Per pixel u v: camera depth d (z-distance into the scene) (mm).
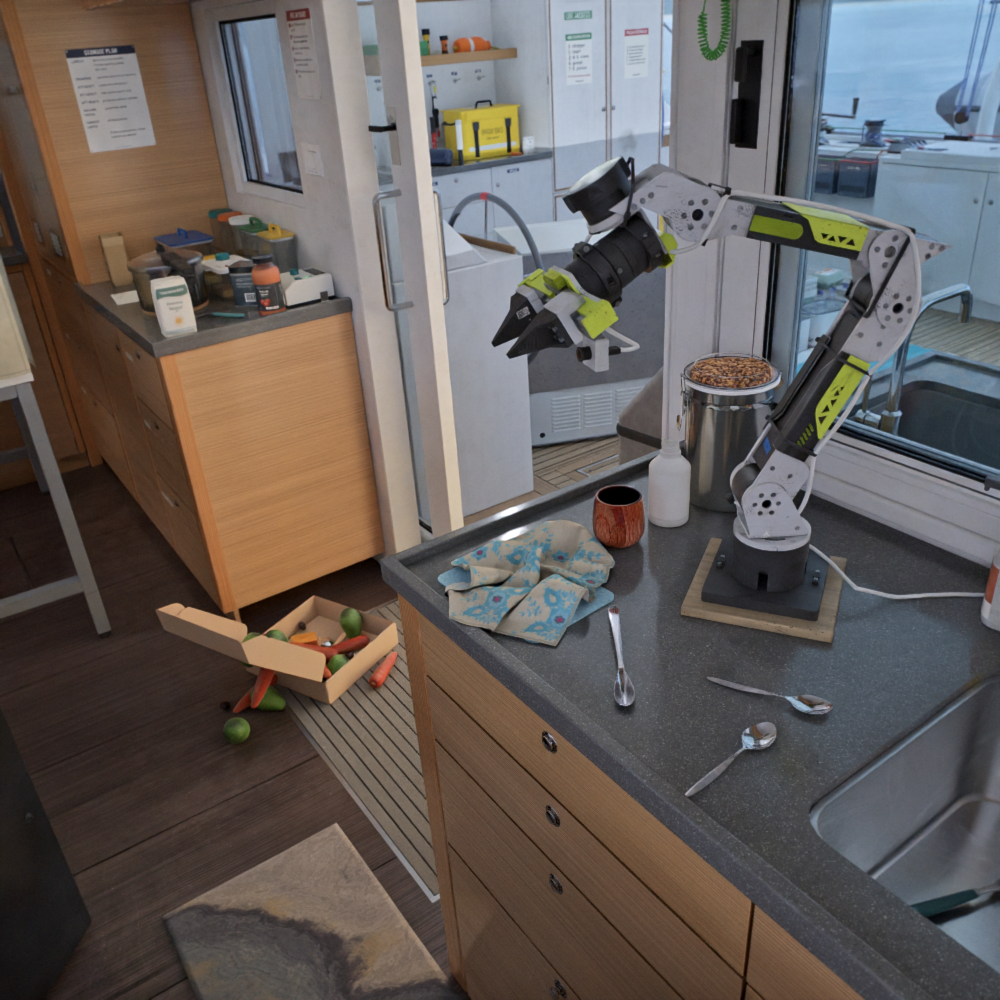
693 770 899
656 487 1302
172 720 2405
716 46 1264
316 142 2422
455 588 1176
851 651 1047
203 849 2011
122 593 2986
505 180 5061
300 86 2388
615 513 1243
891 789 943
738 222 917
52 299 3552
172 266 2442
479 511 3332
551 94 5028
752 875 771
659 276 3538
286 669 2255
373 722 2349
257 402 2516
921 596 1128
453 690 1232
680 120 1368
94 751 2317
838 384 998
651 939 988
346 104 2264
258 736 2329
